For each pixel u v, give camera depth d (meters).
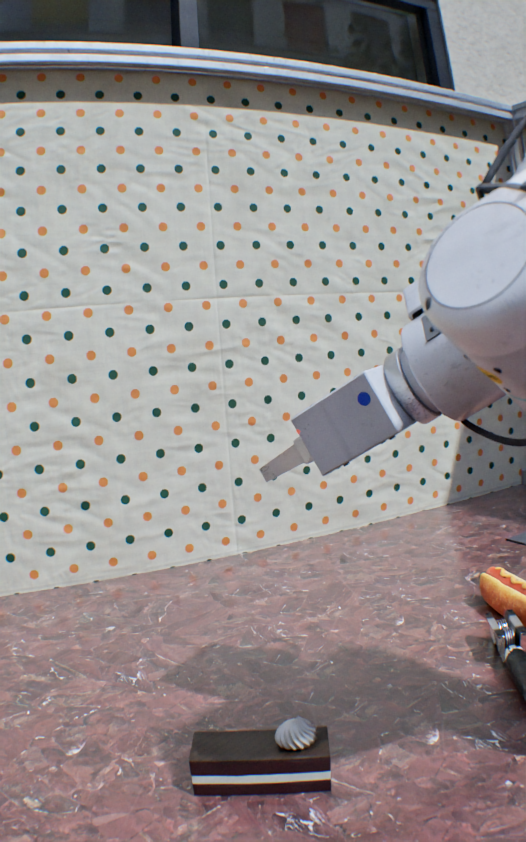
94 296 1.107
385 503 1.386
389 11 1.731
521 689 0.611
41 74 1.038
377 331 1.360
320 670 0.753
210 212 1.192
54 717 0.658
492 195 0.385
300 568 1.135
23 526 1.066
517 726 0.569
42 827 0.460
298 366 1.283
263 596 1.016
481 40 1.696
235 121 1.205
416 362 0.550
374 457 1.369
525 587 0.805
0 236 1.030
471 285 0.368
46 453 1.081
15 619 0.948
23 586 1.067
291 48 1.608
